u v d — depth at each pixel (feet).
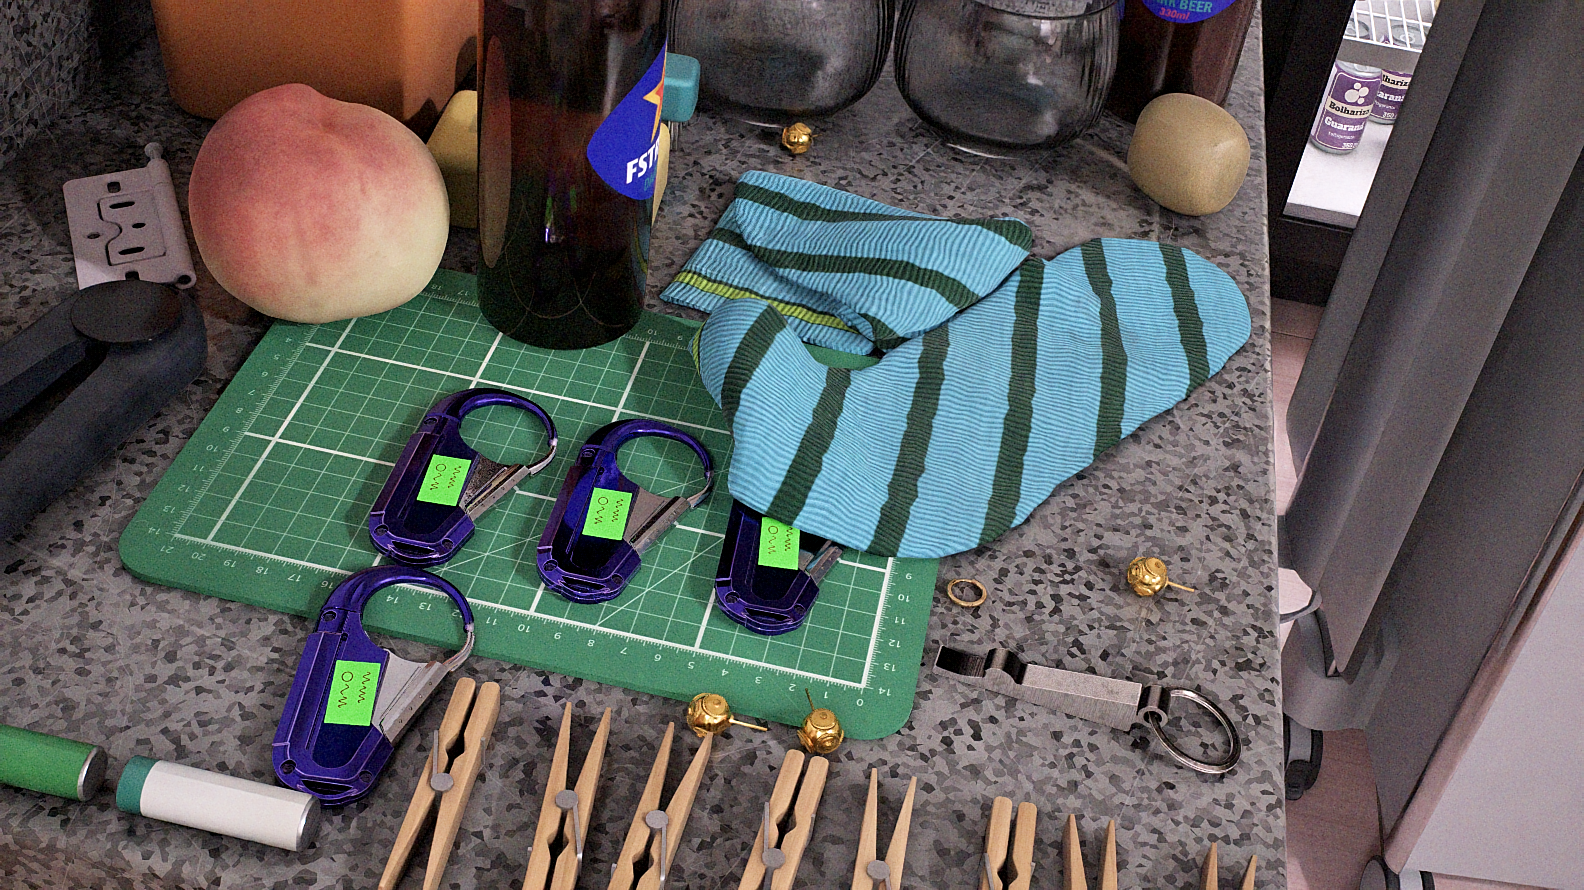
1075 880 1.542
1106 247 2.349
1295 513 5.138
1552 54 3.912
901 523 1.874
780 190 2.317
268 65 2.269
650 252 2.246
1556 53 3.891
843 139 2.511
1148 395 2.116
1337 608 4.827
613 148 1.889
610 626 1.739
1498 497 4.688
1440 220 4.320
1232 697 1.775
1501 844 4.955
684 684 1.693
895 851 1.544
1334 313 5.213
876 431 1.992
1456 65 4.494
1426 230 4.389
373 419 1.931
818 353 2.111
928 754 1.674
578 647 1.713
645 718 1.668
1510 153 4.069
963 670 1.748
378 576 1.728
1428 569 5.104
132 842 1.501
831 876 1.556
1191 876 1.601
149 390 1.871
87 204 2.175
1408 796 5.019
